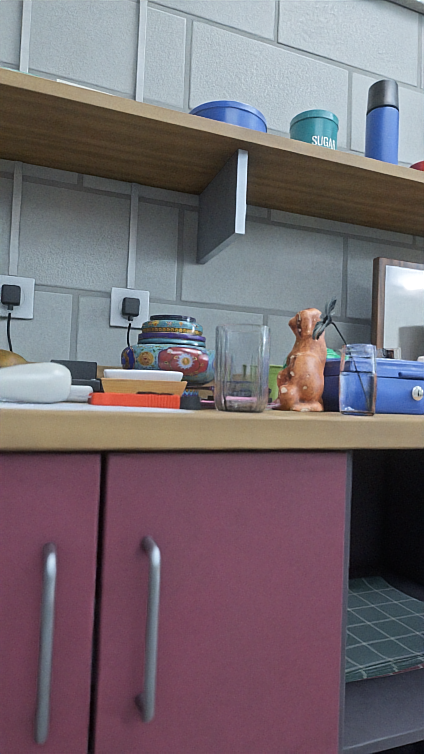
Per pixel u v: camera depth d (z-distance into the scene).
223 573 0.494
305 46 1.234
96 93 0.782
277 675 0.513
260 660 0.506
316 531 0.532
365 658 0.787
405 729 0.636
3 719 0.421
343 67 1.276
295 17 1.226
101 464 1.027
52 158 0.969
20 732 0.426
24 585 0.429
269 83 1.197
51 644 0.401
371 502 1.263
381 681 0.743
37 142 0.908
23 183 0.998
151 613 0.429
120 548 0.458
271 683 0.510
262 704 0.506
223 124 0.858
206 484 0.489
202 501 0.487
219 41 1.153
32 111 0.806
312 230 1.235
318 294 1.236
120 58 1.071
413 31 1.357
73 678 0.442
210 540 0.489
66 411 0.432
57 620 0.438
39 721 0.395
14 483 0.427
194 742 0.480
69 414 0.430
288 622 0.518
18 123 0.844
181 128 0.840
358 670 0.745
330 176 1.000
